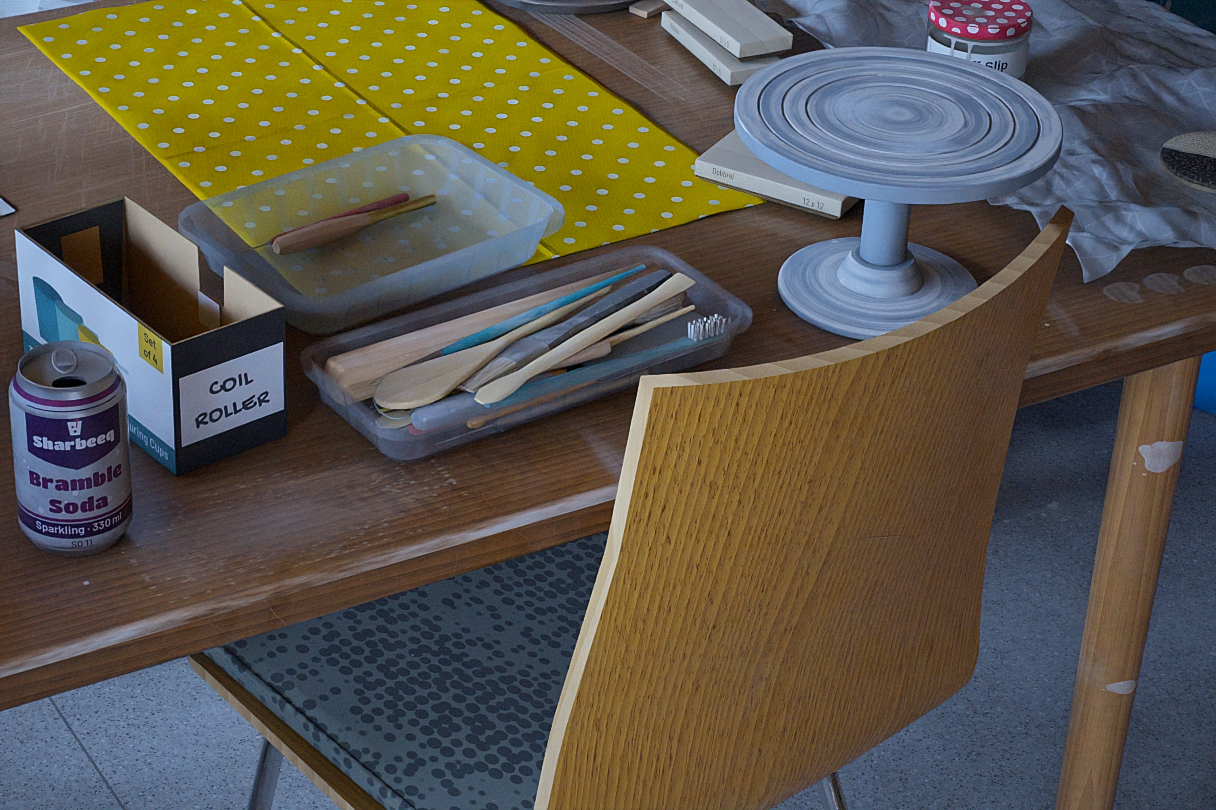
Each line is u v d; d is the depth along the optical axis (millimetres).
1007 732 2696
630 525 1565
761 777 1798
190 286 1737
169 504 1632
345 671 1944
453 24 2253
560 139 2078
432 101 2125
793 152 1767
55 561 1576
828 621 1739
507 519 1637
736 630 1674
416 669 1946
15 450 1554
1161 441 1966
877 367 1573
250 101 2110
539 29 2255
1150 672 2792
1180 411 1956
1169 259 1961
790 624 1708
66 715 2648
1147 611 2054
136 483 1649
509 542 1644
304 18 2249
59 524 1560
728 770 1766
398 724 1894
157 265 1763
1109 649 2067
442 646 1973
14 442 1552
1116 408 3237
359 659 1955
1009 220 2001
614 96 2146
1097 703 2095
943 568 1836
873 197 1738
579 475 1680
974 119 1823
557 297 1798
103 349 1559
